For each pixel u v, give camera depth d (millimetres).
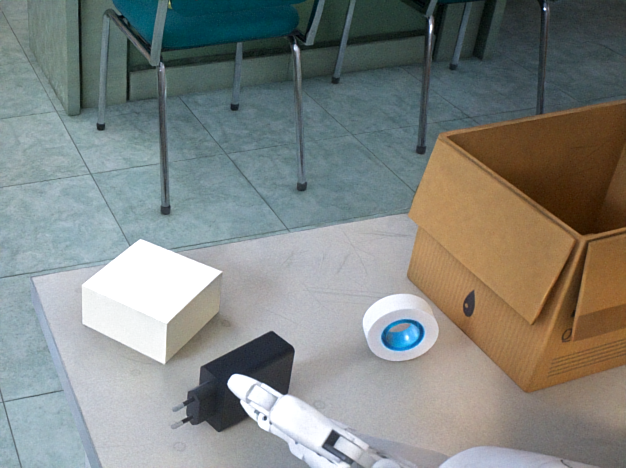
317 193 2370
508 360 713
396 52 2994
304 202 2335
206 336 768
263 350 676
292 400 459
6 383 1807
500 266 682
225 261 857
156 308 730
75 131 2688
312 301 804
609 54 3078
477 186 701
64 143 2628
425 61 2445
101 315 763
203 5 2051
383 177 2430
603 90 2845
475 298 739
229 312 794
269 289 820
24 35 3321
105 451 665
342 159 2515
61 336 773
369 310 728
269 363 667
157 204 2344
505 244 676
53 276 844
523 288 662
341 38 2832
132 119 2744
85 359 748
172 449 665
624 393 698
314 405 698
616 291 639
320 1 2137
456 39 2935
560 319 658
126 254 795
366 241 878
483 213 696
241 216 2288
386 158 2514
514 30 3270
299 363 737
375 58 2986
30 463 1633
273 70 2914
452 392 705
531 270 654
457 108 2762
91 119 2750
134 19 2252
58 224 2278
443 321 776
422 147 2519
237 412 674
